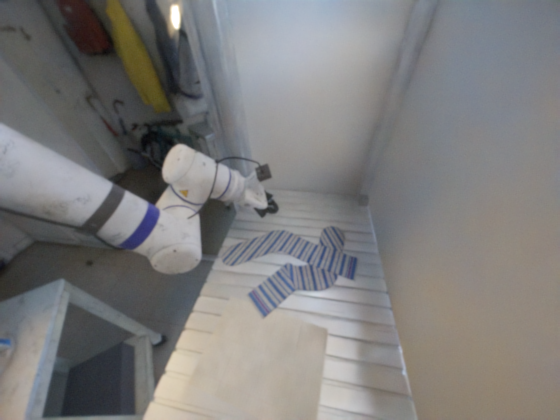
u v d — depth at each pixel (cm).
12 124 98.3
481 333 27.4
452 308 33.0
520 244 23.4
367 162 77.9
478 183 30.0
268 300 57.6
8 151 24.3
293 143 79.0
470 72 33.5
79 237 172.7
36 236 174.8
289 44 57.8
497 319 25.3
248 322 53.9
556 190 20.4
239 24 56.6
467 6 35.6
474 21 33.6
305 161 83.8
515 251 23.9
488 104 29.4
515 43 26.1
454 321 32.3
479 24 32.5
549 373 19.7
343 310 55.2
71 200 28.7
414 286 44.7
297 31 55.6
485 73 30.4
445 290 35.0
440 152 39.6
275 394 43.2
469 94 33.3
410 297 45.9
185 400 43.1
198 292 139.2
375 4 49.7
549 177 21.1
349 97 64.7
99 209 31.2
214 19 53.7
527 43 24.6
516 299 23.3
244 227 79.3
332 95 65.1
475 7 33.6
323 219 81.0
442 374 34.0
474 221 30.1
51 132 98.2
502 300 24.9
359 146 75.5
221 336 51.7
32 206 26.7
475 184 30.5
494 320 25.7
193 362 47.9
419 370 40.3
